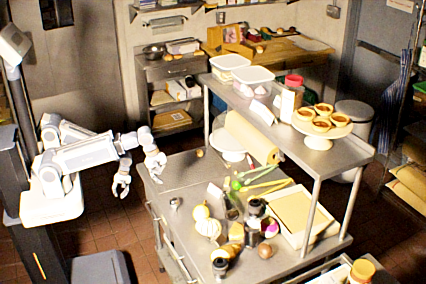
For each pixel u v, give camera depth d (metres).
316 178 1.335
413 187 2.781
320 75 4.236
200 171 2.120
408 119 2.957
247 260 1.588
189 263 1.683
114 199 3.297
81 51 3.559
